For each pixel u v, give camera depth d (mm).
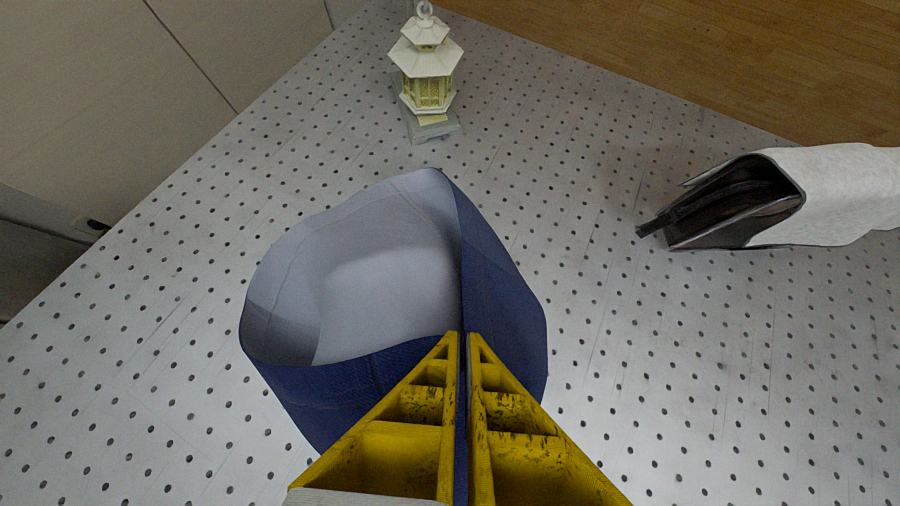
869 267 392
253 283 221
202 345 314
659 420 306
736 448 300
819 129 450
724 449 298
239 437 282
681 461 292
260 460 276
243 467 273
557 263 373
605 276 369
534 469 71
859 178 252
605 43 497
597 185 425
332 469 63
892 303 372
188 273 344
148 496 261
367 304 152
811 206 258
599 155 448
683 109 499
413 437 70
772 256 394
